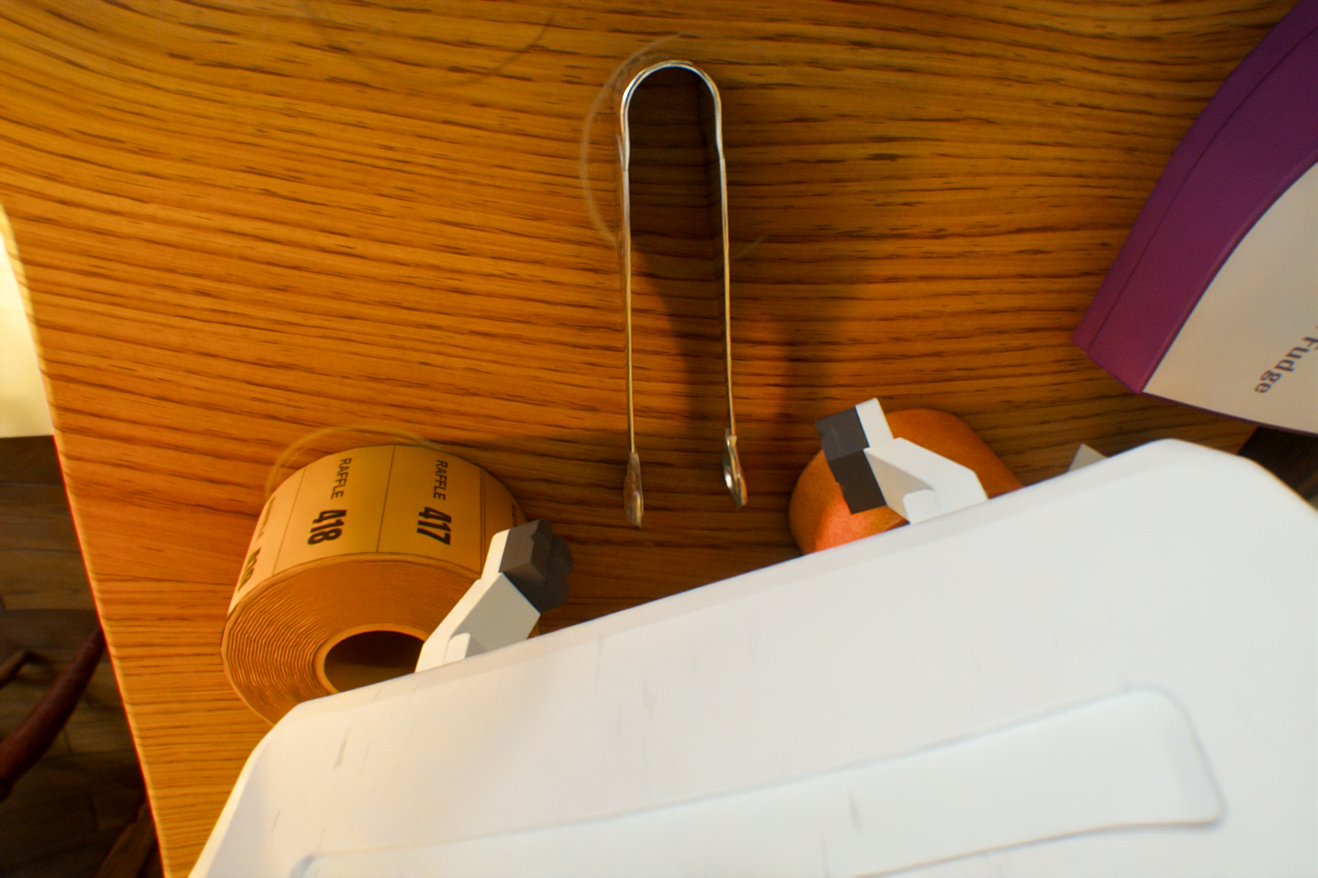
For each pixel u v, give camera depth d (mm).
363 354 210
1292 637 79
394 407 221
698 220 206
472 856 111
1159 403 285
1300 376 236
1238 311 214
